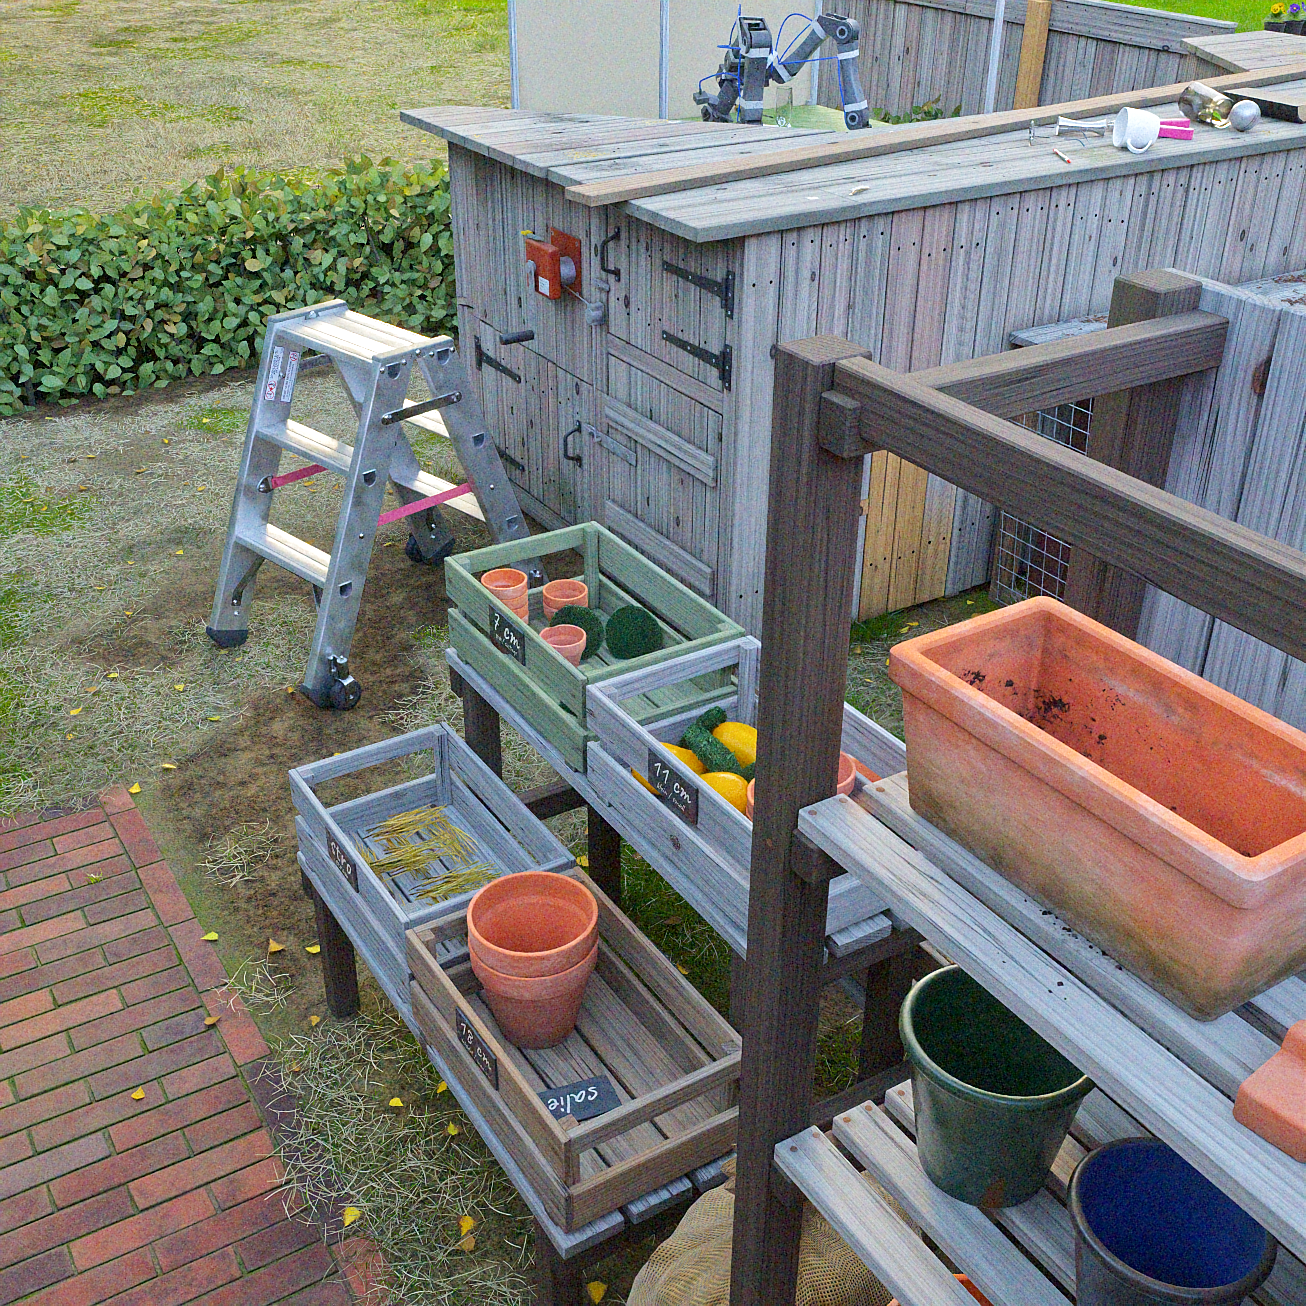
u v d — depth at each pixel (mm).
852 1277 1680
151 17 12254
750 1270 1342
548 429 4086
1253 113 3797
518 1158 1893
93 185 7628
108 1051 2505
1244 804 962
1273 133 3822
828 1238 1696
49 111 9110
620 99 5427
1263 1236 1022
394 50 11112
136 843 2999
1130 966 924
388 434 3293
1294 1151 799
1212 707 967
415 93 9785
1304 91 4379
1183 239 3776
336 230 5360
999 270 3490
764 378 3260
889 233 3270
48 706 3432
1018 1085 1252
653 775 1929
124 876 2909
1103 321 3659
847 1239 1180
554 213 3742
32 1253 2161
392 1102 2405
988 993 1234
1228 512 1104
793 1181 1234
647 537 3729
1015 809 967
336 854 2260
